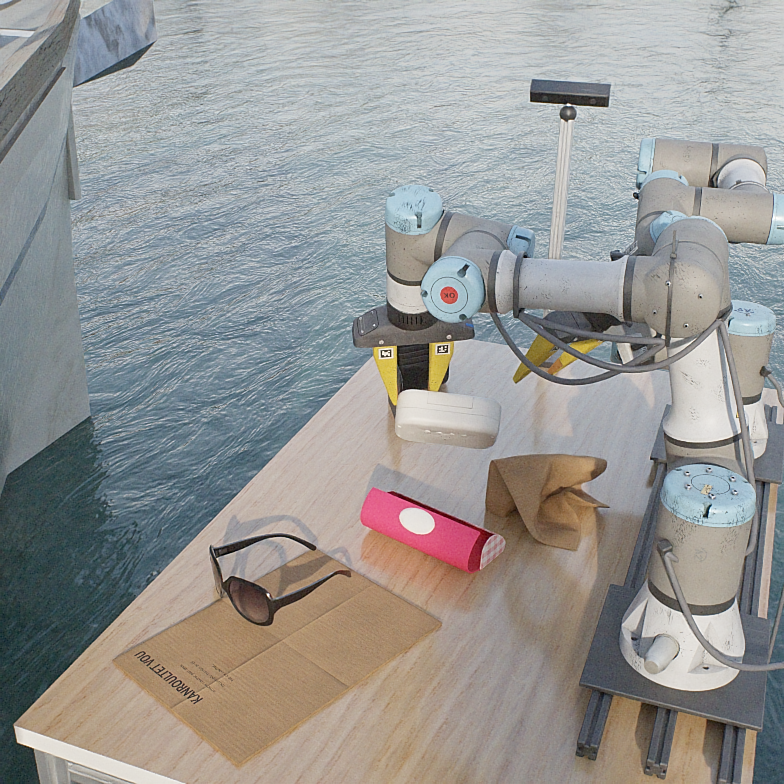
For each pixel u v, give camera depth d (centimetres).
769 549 132.6
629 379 177.7
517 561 129.3
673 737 102.7
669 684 105.4
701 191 127.2
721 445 108.2
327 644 113.9
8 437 204.1
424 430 134.3
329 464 149.9
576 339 131.6
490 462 137.1
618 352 130.8
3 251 139.1
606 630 113.4
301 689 107.4
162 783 97.5
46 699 105.7
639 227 125.2
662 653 102.1
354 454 152.6
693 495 99.8
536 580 125.8
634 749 101.2
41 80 150.2
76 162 291.1
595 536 134.6
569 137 165.4
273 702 105.6
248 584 114.1
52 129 171.9
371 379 175.6
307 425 160.4
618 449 155.5
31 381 282.9
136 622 117.1
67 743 100.4
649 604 106.3
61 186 282.4
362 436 157.6
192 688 107.2
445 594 123.0
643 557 127.0
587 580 126.0
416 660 112.4
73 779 104.2
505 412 165.7
